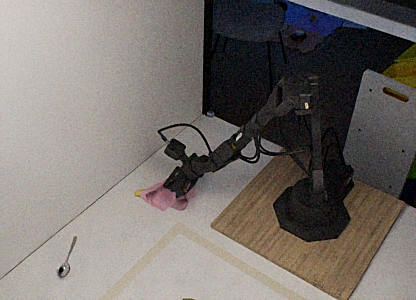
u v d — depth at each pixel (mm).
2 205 1231
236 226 1463
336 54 3678
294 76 1257
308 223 1445
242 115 3124
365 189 1587
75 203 1463
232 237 1440
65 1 1136
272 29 2964
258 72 3476
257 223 1474
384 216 1508
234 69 3494
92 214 1502
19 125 1173
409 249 1443
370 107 2117
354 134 2240
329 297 1321
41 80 1172
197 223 1489
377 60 3635
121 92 1430
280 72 3484
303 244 1423
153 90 1553
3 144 1157
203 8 1595
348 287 1326
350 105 3233
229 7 3136
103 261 1382
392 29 524
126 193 1567
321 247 1418
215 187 1597
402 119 2047
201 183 1608
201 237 1451
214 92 3291
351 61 3615
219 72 3462
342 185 1520
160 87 1577
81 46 1232
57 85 1219
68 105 1278
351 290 1319
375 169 2260
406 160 2131
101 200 1543
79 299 1295
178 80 1645
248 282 1347
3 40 1045
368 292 1336
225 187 1598
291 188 1568
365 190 1584
